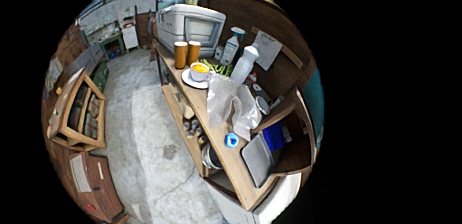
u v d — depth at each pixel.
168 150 0.954
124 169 0.761
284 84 0.284
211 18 0.286
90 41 1.309
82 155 0.403
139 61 1.983
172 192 0.691
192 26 0.330
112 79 1.582
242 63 0.302
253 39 0.349
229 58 0.469
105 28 1.343
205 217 0.490
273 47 0.237
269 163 0.204
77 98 0.574
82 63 0.613
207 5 0.429
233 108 0.340
